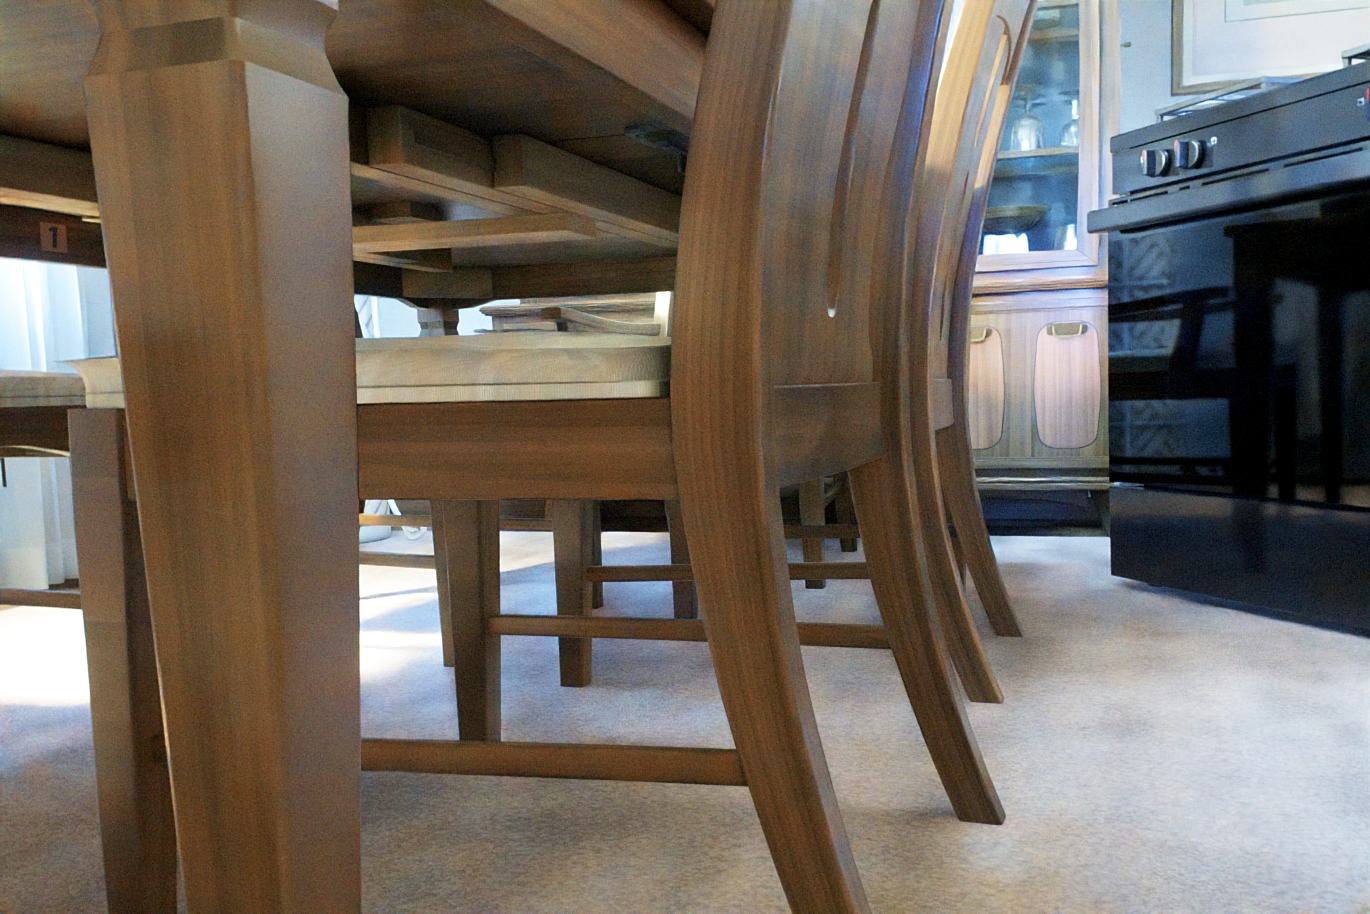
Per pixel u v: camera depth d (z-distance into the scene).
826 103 0.828
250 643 0.426
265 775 0.430
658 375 0.751
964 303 1.825
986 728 1.380
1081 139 2.822
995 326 2.887
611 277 2.336
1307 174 1.750
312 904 0.446
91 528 0.850
